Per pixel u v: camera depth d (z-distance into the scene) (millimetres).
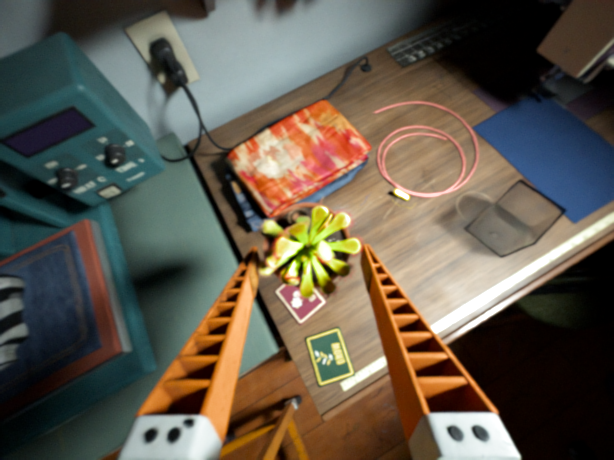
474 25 619
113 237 433
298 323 425
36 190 390
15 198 365
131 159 351
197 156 567
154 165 376
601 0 358
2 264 358
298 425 1019
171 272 436
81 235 362
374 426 994
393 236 462
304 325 424
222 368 108
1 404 294
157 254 450
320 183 459
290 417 849
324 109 502
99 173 344
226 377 113
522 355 1028
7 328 294
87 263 346
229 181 536
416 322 126
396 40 632
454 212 466
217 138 579
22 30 344
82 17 361
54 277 342
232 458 1002
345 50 616
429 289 425
